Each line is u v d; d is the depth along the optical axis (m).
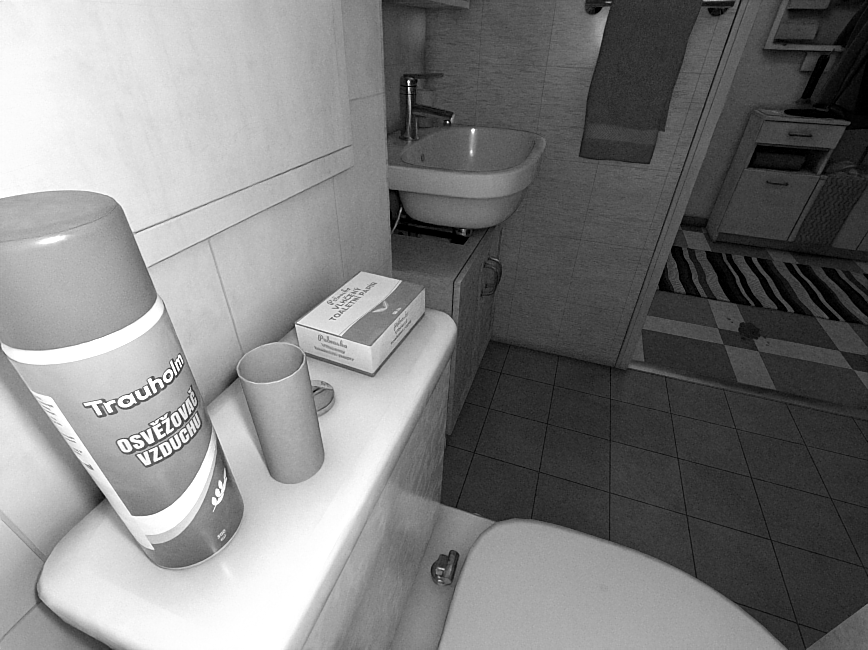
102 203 0.165
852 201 2.362
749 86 2.476
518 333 1.729
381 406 0.373
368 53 0.528
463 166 1.309
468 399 1.499
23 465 0.256
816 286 2.246
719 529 1.120
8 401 0.242
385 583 0.432
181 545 0.241
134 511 0.218
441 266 1.033
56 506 0.280
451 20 1.229
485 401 1.492
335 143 0.476
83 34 0.228
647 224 1.346
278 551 0.267
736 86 2.496
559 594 0.558
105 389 0.176
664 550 1.071
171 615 0.237
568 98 1.235
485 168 1.301
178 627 0.232
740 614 0.548
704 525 1.128
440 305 1.021
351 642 0.360
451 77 1.308
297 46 0.386
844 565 1.050
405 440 0.371
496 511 1.148
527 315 1.669
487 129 1.263
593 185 1.338
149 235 0.294
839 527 1.132
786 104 2.465
